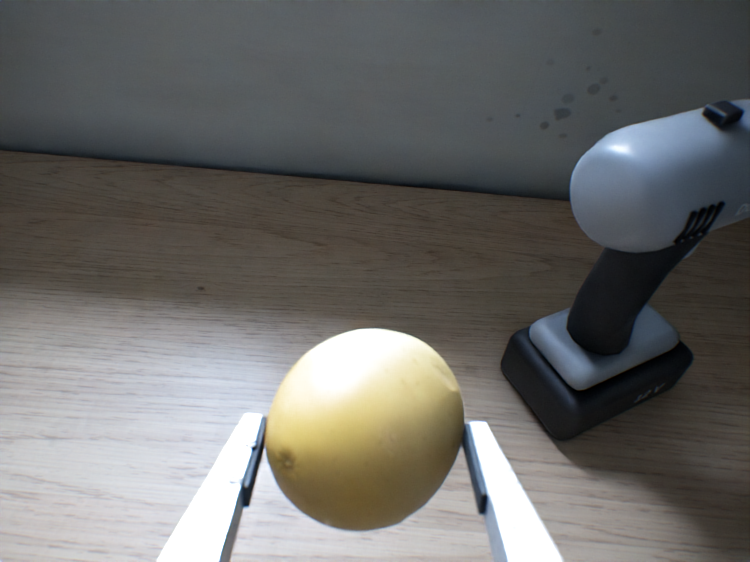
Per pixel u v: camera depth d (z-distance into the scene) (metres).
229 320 0.438
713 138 0.247
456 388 0.192
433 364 0.185
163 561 0.128
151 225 0.512
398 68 0.509
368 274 0.485
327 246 0.507
